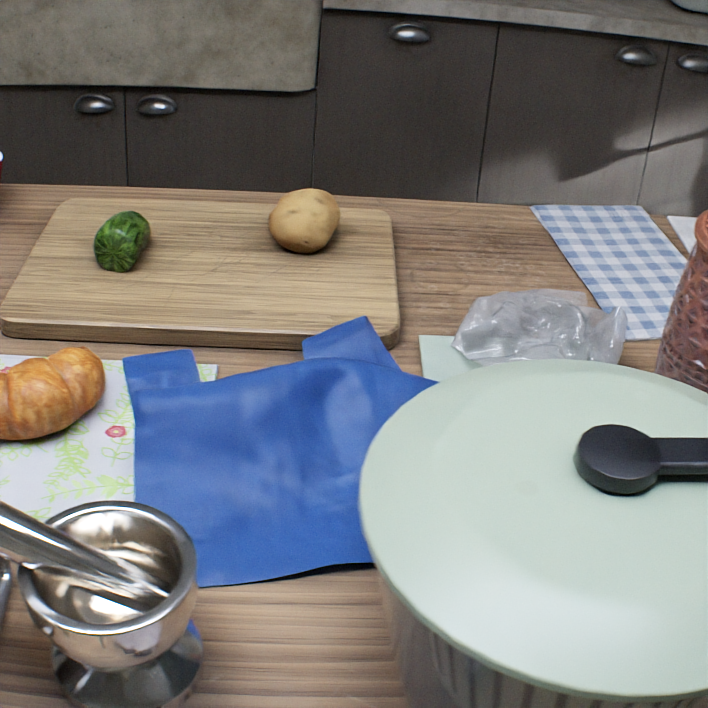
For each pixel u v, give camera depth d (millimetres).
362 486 464
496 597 401
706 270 665
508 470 465
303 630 549
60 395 634
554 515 440
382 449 487
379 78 2129
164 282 830
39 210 956
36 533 435
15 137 2045
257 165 2191
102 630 421
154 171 2155
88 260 844
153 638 439
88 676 464
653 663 384
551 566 413
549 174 2321
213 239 911
